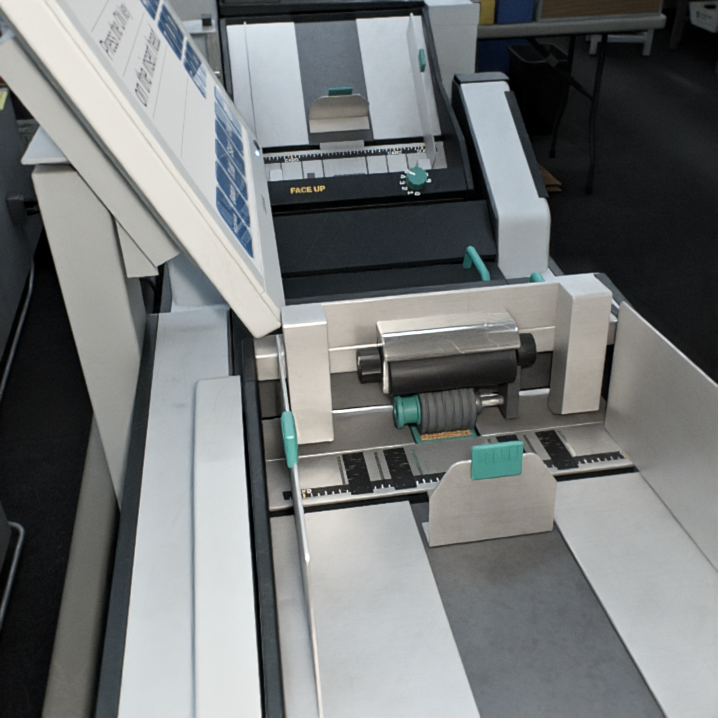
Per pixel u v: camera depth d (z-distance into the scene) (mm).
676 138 4090
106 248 694
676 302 2753
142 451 653
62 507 1987
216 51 1043
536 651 432
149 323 816
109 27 539
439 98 1096
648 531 510
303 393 568
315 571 488
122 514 595
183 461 644
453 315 587
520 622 451
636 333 547
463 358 568
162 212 528
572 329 577
